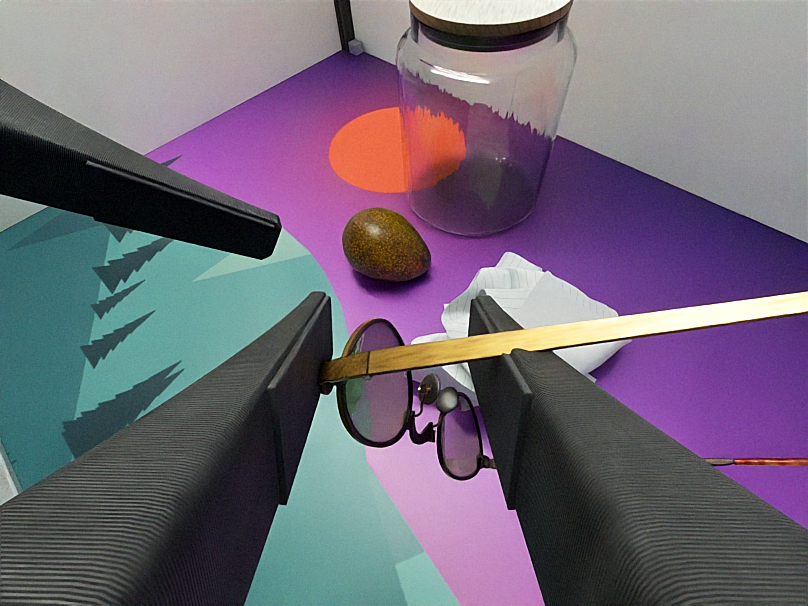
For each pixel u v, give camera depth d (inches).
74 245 20.47
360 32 28.37
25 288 19.12
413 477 13.43
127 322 17.65
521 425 2.18
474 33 12.37
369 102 25.71
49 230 21.20
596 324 2.43
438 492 13.13
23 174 3.86
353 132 24.09
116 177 3.87
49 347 17.21
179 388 15.77
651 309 16.26
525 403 2.13
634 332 2.32
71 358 16.84
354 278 18.13
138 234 20.59
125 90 21.81
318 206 20.82
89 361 16.70
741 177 17.69
